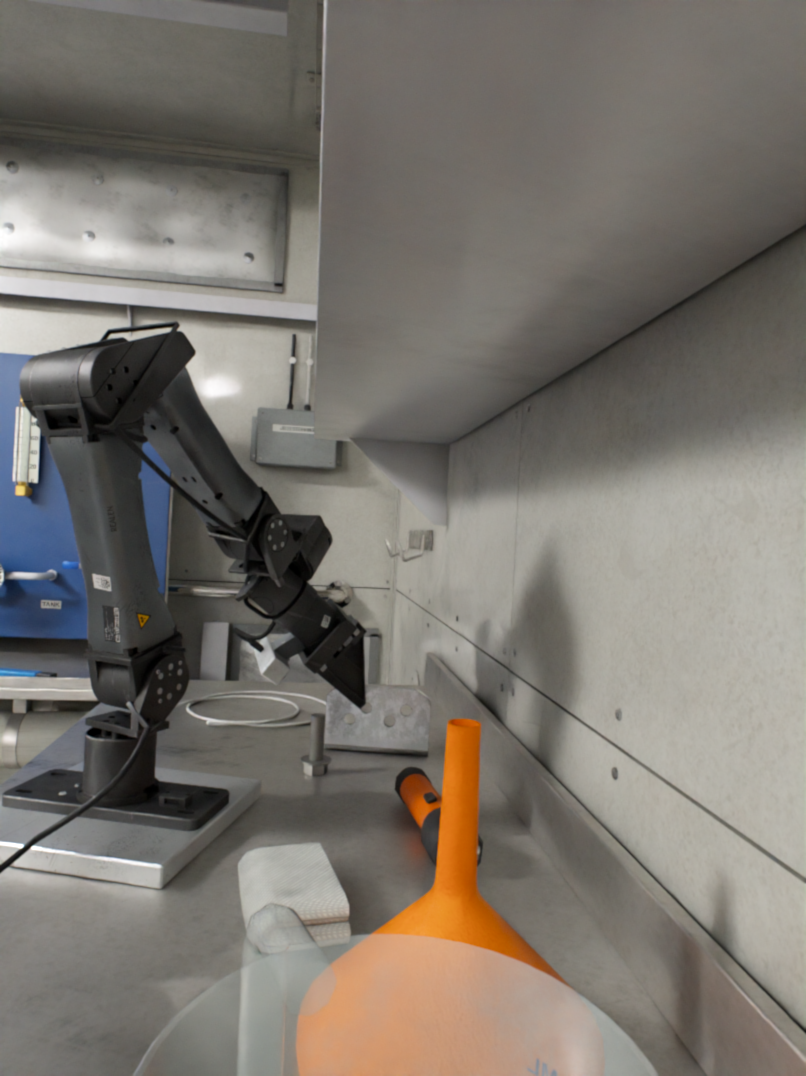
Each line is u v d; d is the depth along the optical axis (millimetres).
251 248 1895
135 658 620
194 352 648
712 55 231
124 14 1422
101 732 649
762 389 385
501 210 348
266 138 1848
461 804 379
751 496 390
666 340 495
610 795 546
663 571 482
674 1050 391
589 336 552
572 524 655
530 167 307
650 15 215
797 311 360
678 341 478
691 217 345
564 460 685
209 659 1844
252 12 1292
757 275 395
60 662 1550
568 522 666
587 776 591
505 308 495
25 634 1602
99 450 577
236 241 1888
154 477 1634
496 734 807
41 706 1599
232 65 1562
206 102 1704
